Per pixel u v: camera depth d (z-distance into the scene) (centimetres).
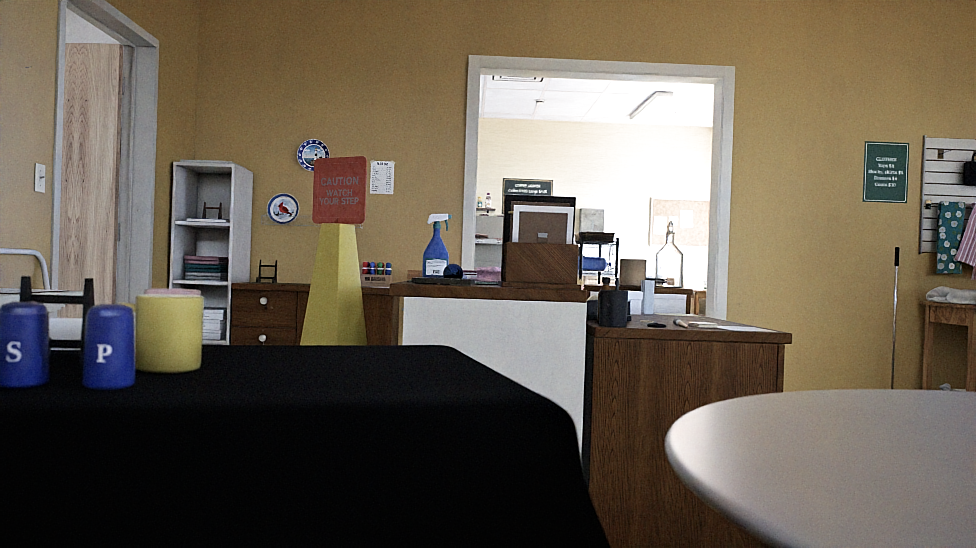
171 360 95.1
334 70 488.0
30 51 301.9
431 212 490.4
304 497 74.2
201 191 483.2
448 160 490.5
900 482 55.4
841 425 76.7
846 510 48.1
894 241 499.5
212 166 447.6
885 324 499.7
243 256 470.2
